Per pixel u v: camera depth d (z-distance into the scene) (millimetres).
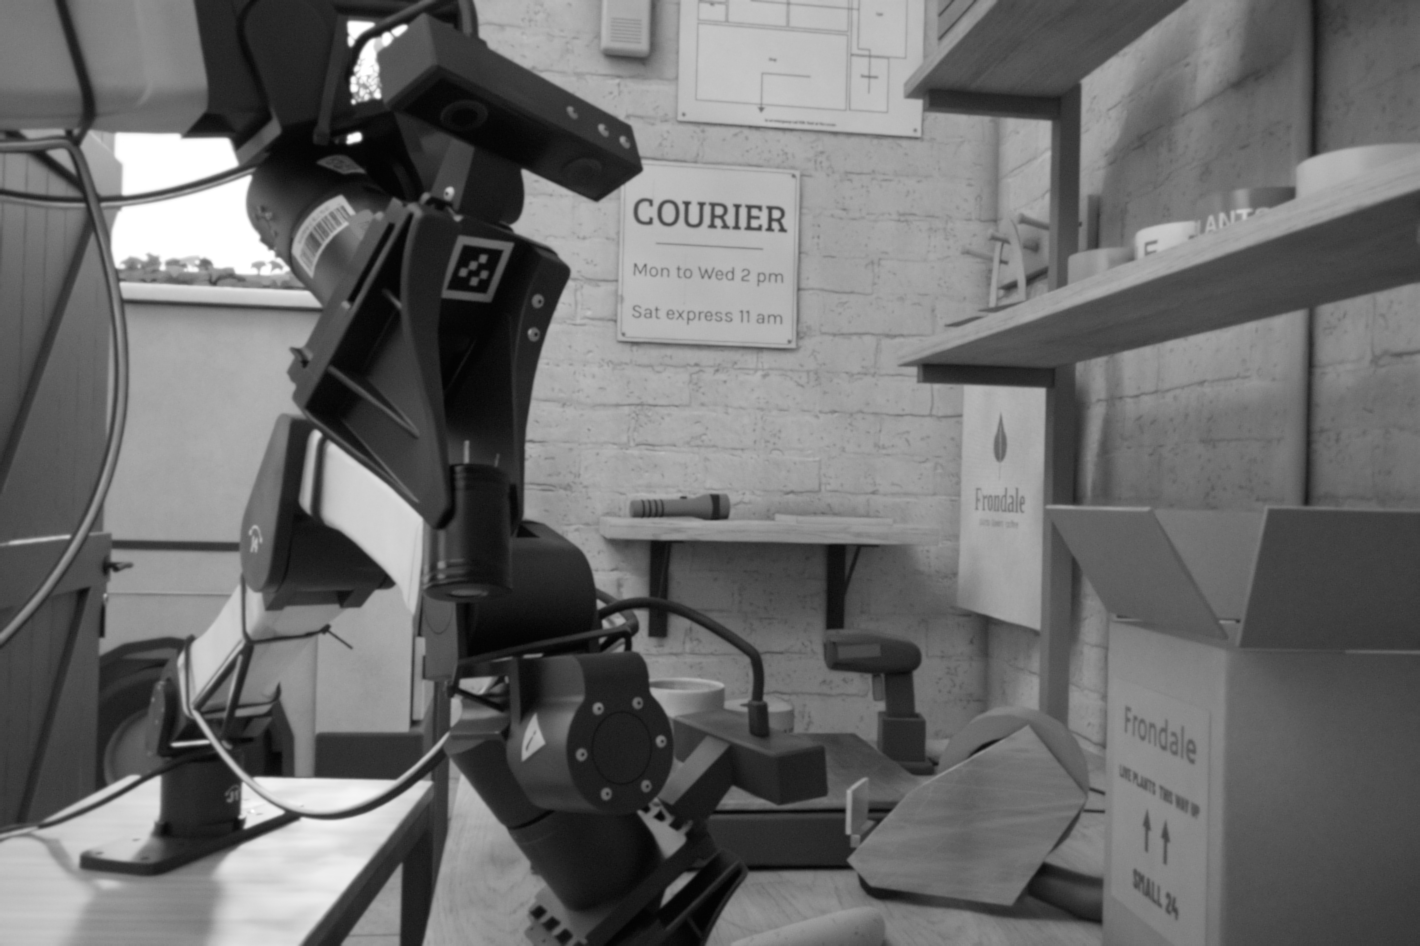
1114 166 1775
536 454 2098
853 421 2175
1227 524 912
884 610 2178
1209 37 1534
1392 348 1193
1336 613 700
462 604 611
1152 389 1649
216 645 943
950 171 2205
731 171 2144
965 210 2208
